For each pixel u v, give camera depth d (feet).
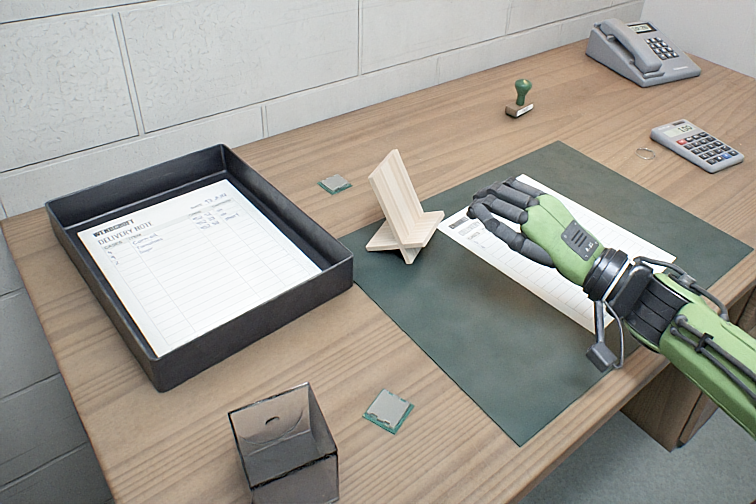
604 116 4.096
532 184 3.341
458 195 3.210
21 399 3.351
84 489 3.965
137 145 3.106
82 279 2.536
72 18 2.643
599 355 2.055
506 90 4.323
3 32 2.501
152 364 2.029
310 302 2.445
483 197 2.364
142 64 2.932
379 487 1.897
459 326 2.458
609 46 4.718
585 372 2.311
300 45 3.464
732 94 4.538
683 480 4.570
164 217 2.861
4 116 2.647
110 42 2.790
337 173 3.313
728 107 4.347
